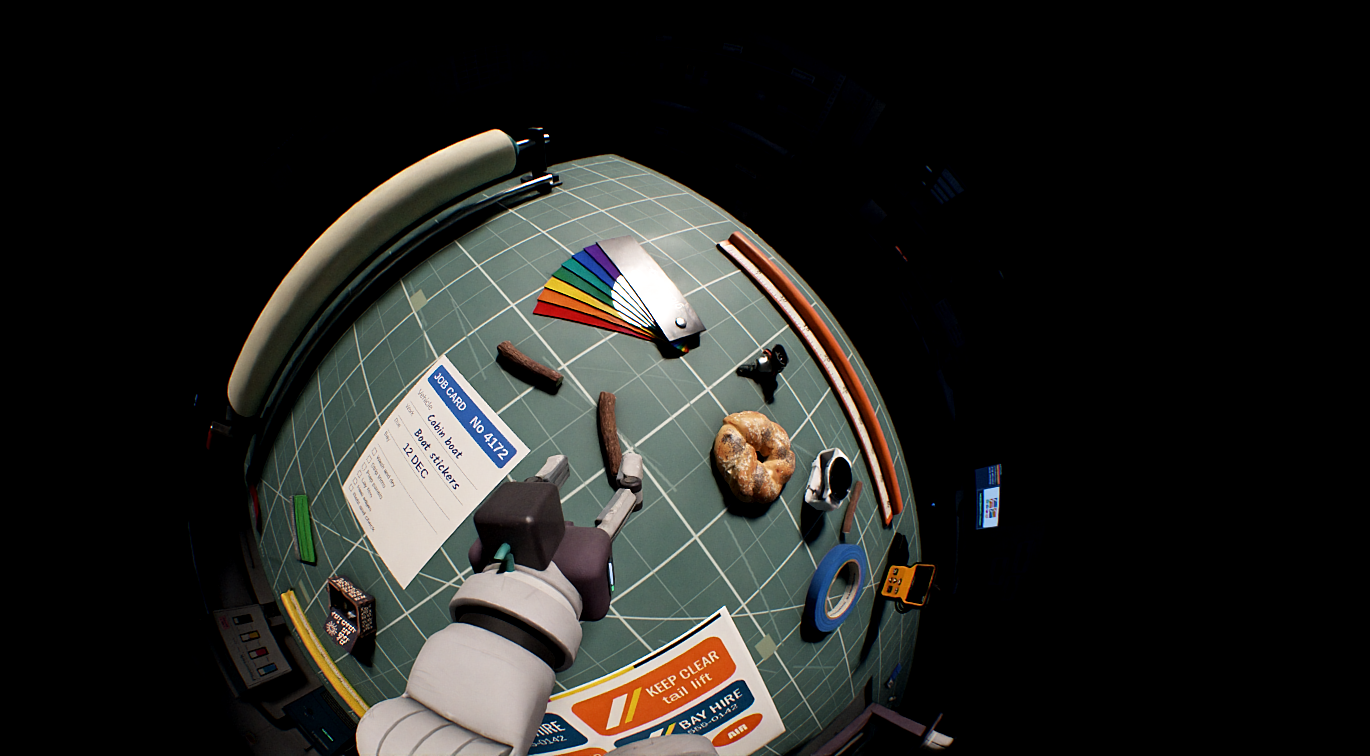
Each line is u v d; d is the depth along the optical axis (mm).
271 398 271
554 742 221
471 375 282
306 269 142
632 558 262
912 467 1086
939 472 721
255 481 242
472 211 292
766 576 262
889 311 871
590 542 107
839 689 225
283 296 133
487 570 97
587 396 282
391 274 306
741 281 315
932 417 845
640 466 193
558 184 337
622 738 225
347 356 284
